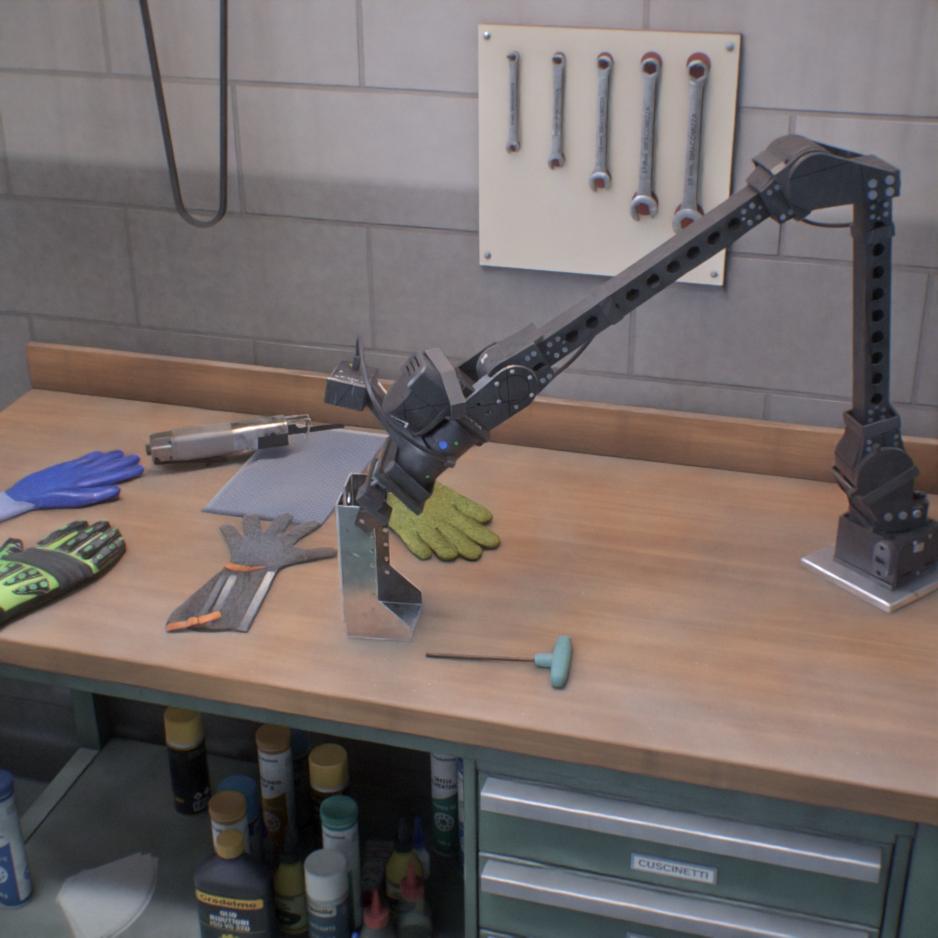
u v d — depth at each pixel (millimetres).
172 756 2485
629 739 1591
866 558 1848
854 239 1689
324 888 2125
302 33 2077
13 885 2330
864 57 1875
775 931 1645
